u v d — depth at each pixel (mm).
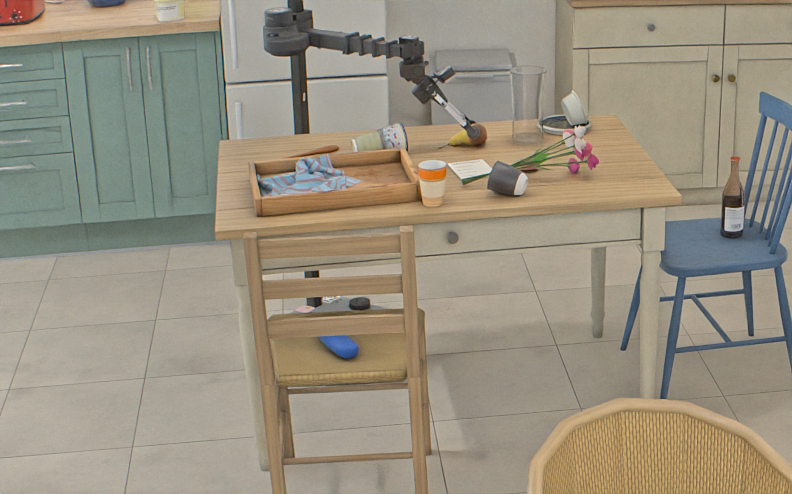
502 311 5008
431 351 4701
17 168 4958
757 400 4522
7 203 5051
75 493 3788
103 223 5257
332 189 3758
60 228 5212
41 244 5215
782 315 4479
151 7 5135
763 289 5299
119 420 4166
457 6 5812
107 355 4541
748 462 2918
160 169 5174
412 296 3441
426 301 5049
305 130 4322
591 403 4443
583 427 2786
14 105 4903
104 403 4253
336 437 4163
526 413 4363
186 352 4594
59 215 5127
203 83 5084
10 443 3998
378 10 5068
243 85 5043
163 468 3941
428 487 3951
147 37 4946
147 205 5218
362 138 4083
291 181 3859
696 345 4849
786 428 4371
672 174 5948
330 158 3985
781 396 4555
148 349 4597
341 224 3679
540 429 4280
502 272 5313
